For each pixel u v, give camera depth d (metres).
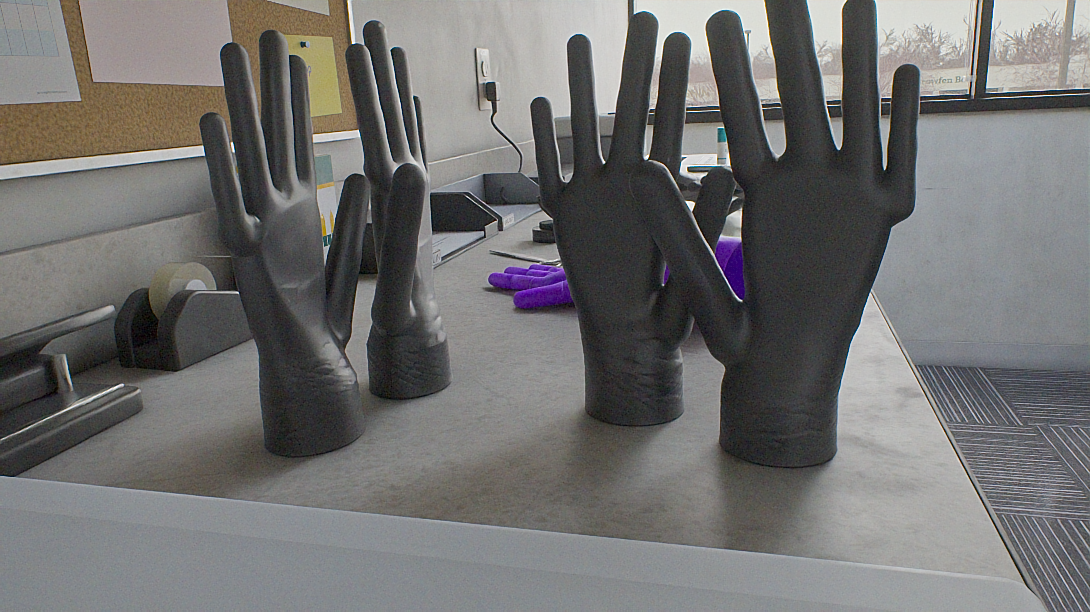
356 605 0.203
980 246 2.933
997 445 2.386
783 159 0.372
